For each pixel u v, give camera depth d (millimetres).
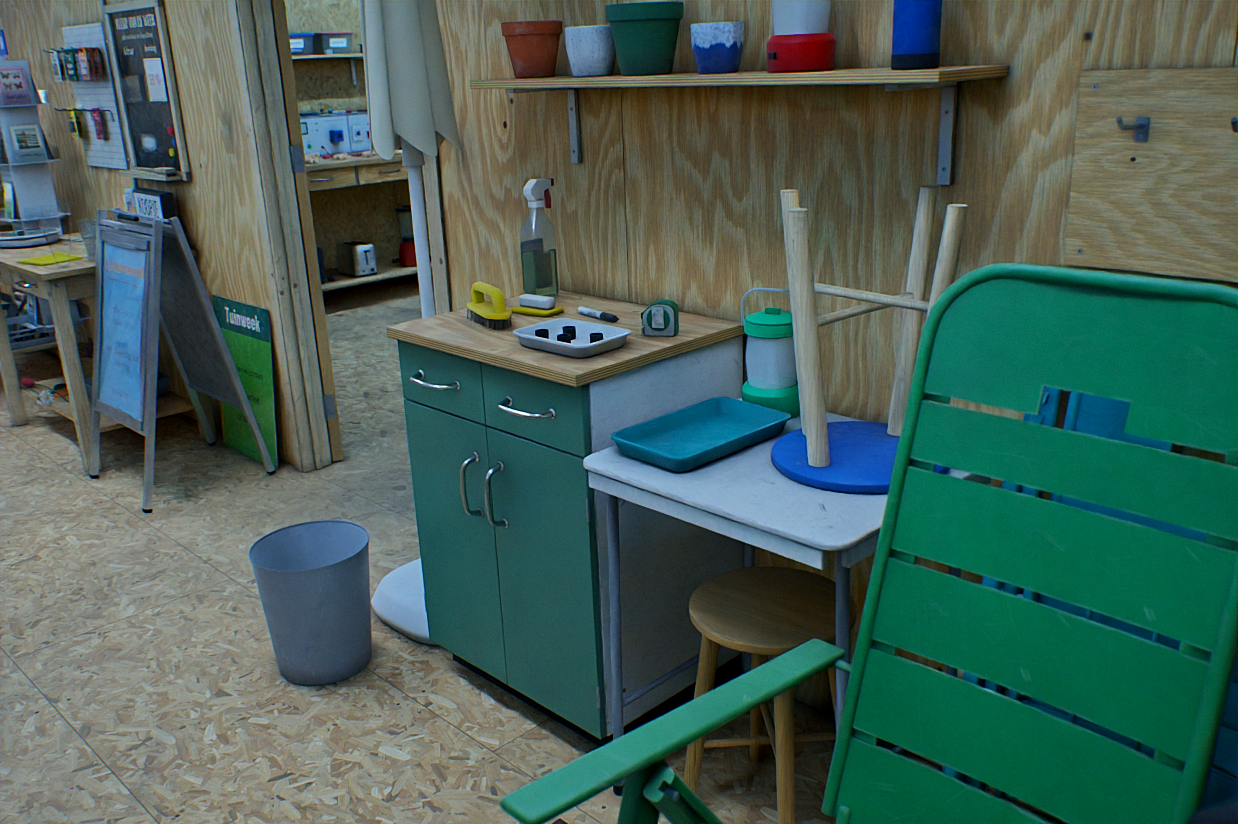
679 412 2047
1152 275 1659
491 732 2369
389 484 3790
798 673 1373
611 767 1157
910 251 1946
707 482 1796
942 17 1795
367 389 4910
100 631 2872
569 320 2212
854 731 1403
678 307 2393
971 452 1321
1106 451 1217
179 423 4547
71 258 3986
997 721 1286
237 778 2252
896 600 1370
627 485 1839
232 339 4063
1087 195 1687
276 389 3940
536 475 2122
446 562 2451
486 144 2730
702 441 1974
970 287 1328
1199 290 1153
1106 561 1209
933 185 1826
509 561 2266
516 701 2479
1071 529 1239
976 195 1830
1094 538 1220
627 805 1213
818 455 1763
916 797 1346
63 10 4487
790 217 1617
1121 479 1204
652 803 1198
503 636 2359
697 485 1785
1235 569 1102
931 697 1340
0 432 4530
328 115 6562
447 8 2706
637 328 2240
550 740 2333
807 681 2395
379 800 2166
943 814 1324
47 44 4712
